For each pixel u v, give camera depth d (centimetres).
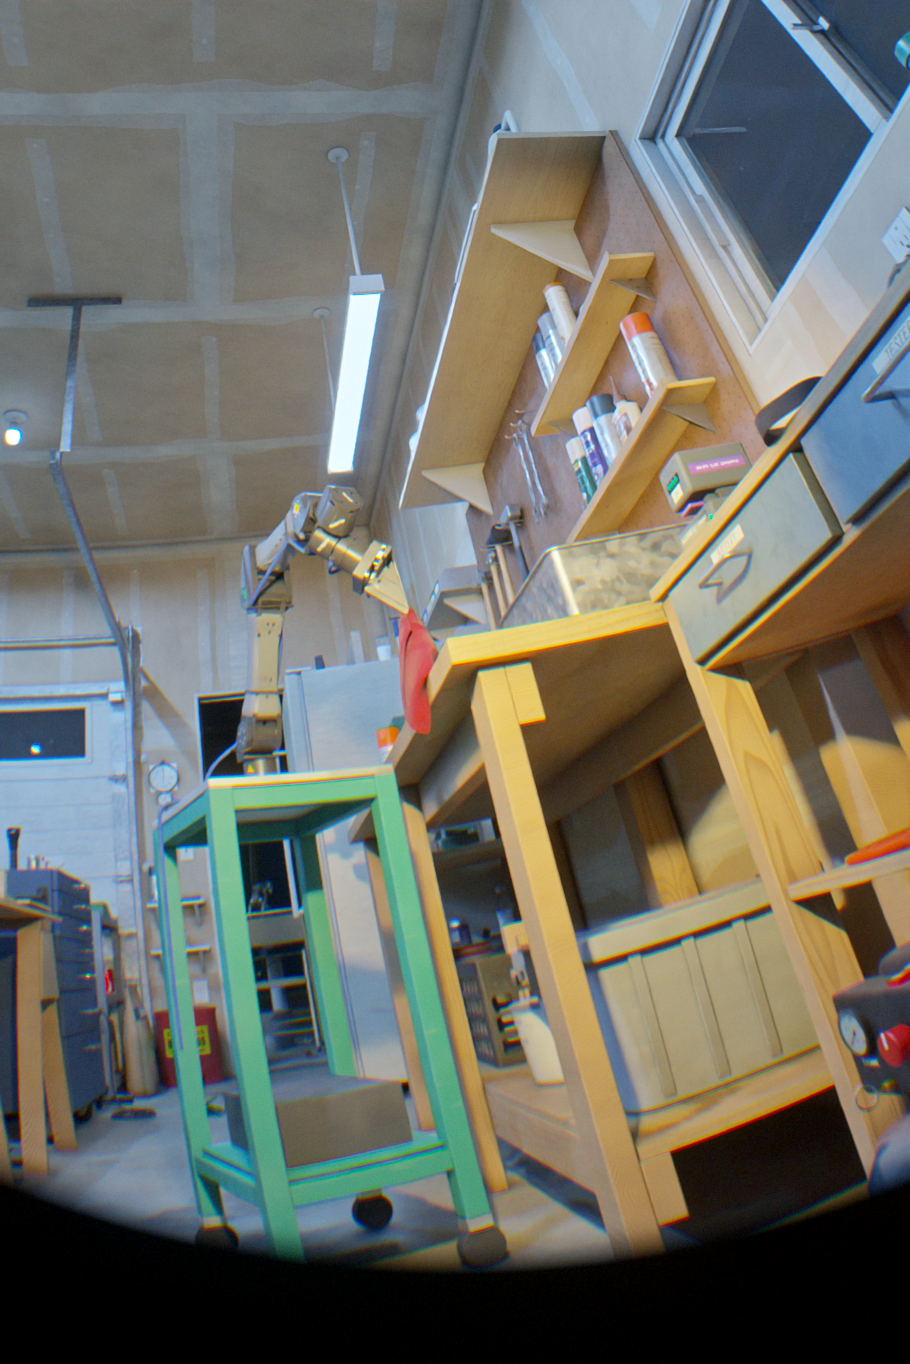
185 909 362.7
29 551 501.1
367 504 538.3
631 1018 86.7
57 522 483.1
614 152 203.3
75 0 274.1
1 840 365.6
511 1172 113.5
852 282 127.8
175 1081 276.7
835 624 105.8
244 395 432.3
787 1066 79.9
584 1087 70.6
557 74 242.6
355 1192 75.7
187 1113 99.2
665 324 179.6
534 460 254.1
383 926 203.6
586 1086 70.6
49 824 378.4
